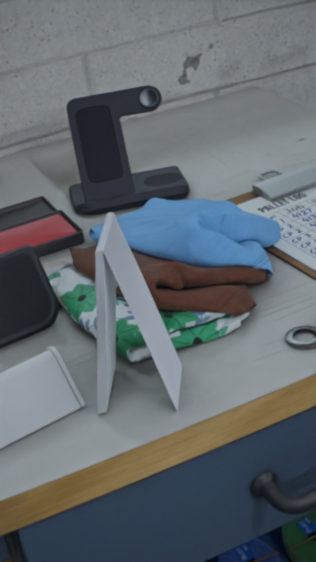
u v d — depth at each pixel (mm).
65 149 1279
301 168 1077
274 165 1136
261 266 866
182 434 710
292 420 765
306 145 1181
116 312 825
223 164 1158
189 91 1403
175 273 822
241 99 1375
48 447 708
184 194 1079
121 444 700
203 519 770
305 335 798
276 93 1476
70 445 707
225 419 724
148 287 803
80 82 1319
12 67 1264
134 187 1100
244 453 757
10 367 813
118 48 1323
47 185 1171
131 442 701
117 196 1072
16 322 845
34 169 1227
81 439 711
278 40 1433
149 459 706
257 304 853
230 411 723
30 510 676
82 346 829
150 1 1311
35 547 700
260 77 1450
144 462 705
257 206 1028
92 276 881
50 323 859
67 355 819
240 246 867
